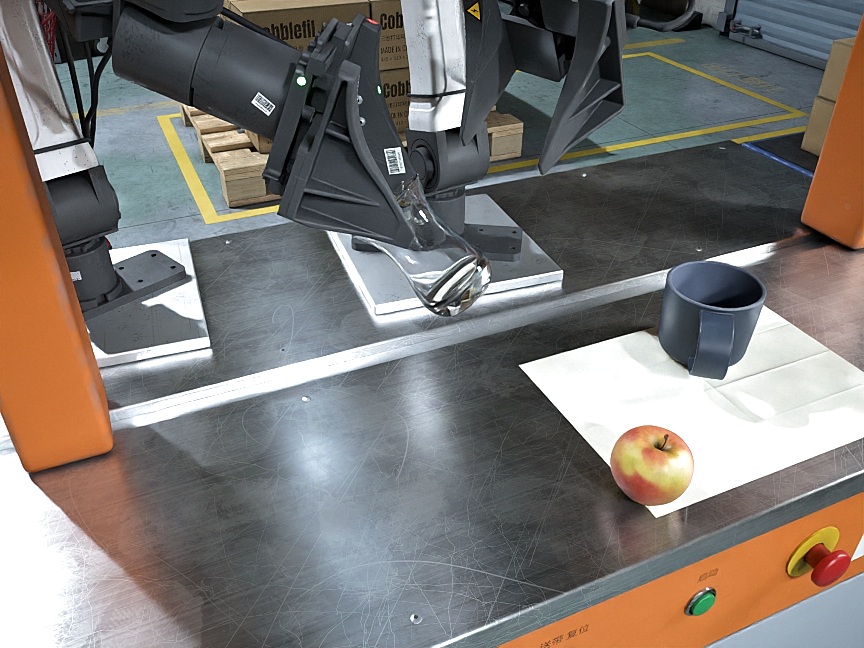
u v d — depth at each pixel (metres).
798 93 3.865
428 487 0.609
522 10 0.544
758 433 0.663
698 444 0.651
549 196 1.062
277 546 0.560
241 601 0.521
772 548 0.664
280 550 0.557
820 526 0.682
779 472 0.625
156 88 0.462
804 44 4.296
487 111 0.581
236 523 0.578
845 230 0.933
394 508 0.591
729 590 0.672
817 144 2.713
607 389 0.712
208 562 0.548
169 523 0.577
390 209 0.481
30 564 0.546
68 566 0.544
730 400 0.699
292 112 0.448
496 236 0.914
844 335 0.787
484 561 0.550
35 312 0.547
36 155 0.679
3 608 0.516
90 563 0.547
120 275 0.835
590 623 0.596
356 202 0.473
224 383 0.719
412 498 0.599
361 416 0.679
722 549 0.591
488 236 0.914
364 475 0.620
